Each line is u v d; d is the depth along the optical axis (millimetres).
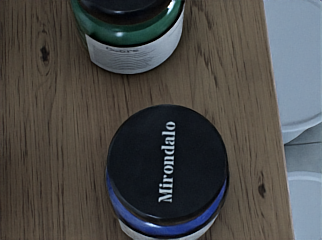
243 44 454
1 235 424
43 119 442
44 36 455
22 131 440
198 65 451
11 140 439
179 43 454
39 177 433
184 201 344
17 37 455
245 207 429
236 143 439
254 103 445
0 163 435
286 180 434
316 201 1053
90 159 436
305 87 1096
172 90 447
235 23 458
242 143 439
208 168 348
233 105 444
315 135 1266
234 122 442
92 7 371
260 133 440
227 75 449
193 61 451
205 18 458
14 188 431
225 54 453
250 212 428
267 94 446
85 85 447
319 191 1057
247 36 456
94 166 435
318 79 1099
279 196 431
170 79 448
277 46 1112
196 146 351
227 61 451
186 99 445
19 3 460
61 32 456
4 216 427
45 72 449
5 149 437
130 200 344
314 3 1128
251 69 450
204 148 351
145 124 353
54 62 451
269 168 435
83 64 451
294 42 1114
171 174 347
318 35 1117
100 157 436
